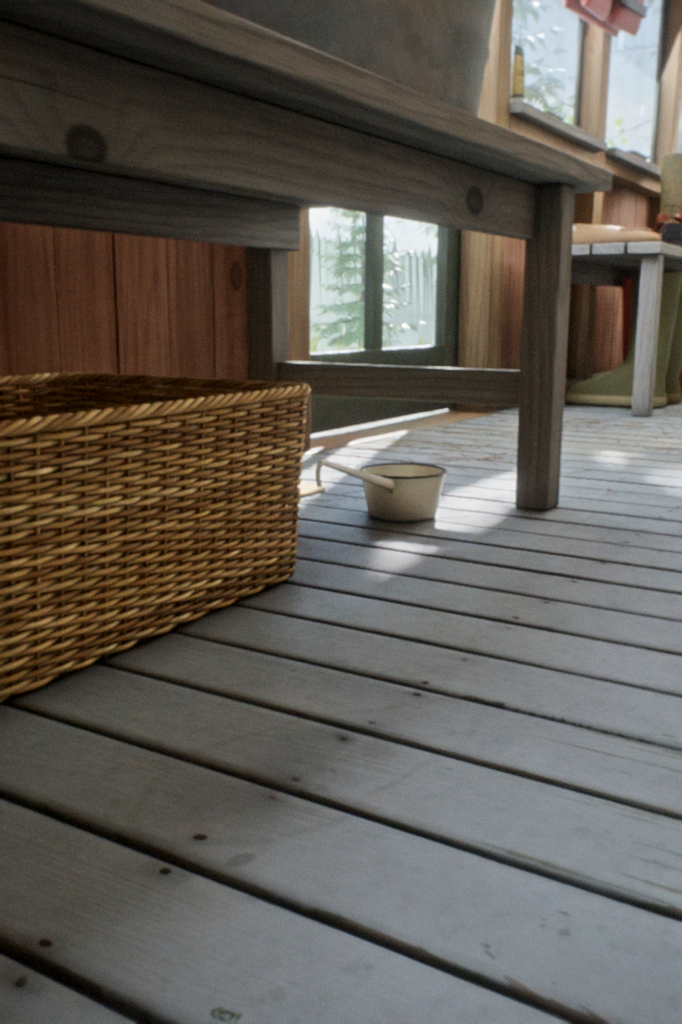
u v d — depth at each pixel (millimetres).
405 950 428
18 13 553
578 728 648
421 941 430
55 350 1410
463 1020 383
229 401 841
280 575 975
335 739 629
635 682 731
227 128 739
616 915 450
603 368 3693
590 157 3099
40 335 1384
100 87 628
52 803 546
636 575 1027
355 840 511
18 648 677
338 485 1540
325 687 716
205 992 397
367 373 1473
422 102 864
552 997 396
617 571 1043
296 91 741
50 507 681
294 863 489
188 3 599
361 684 721
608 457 1855
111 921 443
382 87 804
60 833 516
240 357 1781
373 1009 389
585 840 513
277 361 1557
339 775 581
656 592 964
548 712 673
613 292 3696
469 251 2555
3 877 477
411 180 992
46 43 589
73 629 723
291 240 1538
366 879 476
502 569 1045
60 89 601
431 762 598
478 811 541
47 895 462
